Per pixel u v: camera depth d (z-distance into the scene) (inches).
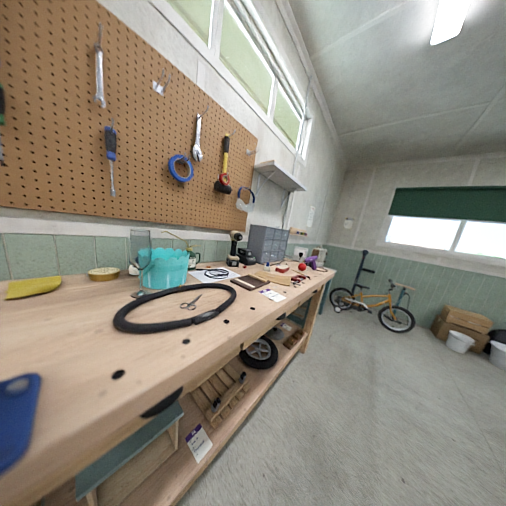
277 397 41.21
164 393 10.04
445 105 53.12
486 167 73.45
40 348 10.16
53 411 7.17
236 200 40.22
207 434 25.01
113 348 11.21
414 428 37.33
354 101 59.23
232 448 30.07
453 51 37.80
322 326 78.40
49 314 13.34
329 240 128.66
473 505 24.83
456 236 83.78
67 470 8.56
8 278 17.32
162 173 26.07
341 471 28.61
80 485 13.68
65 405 7.49
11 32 13.19
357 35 39.10
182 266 22.60
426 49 38.82
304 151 63.37
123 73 19.54
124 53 19.09
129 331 12.70
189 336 13.62
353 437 34.32
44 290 15.92
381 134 74.39
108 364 9.98
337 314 93.57
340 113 66.34
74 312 14.15
